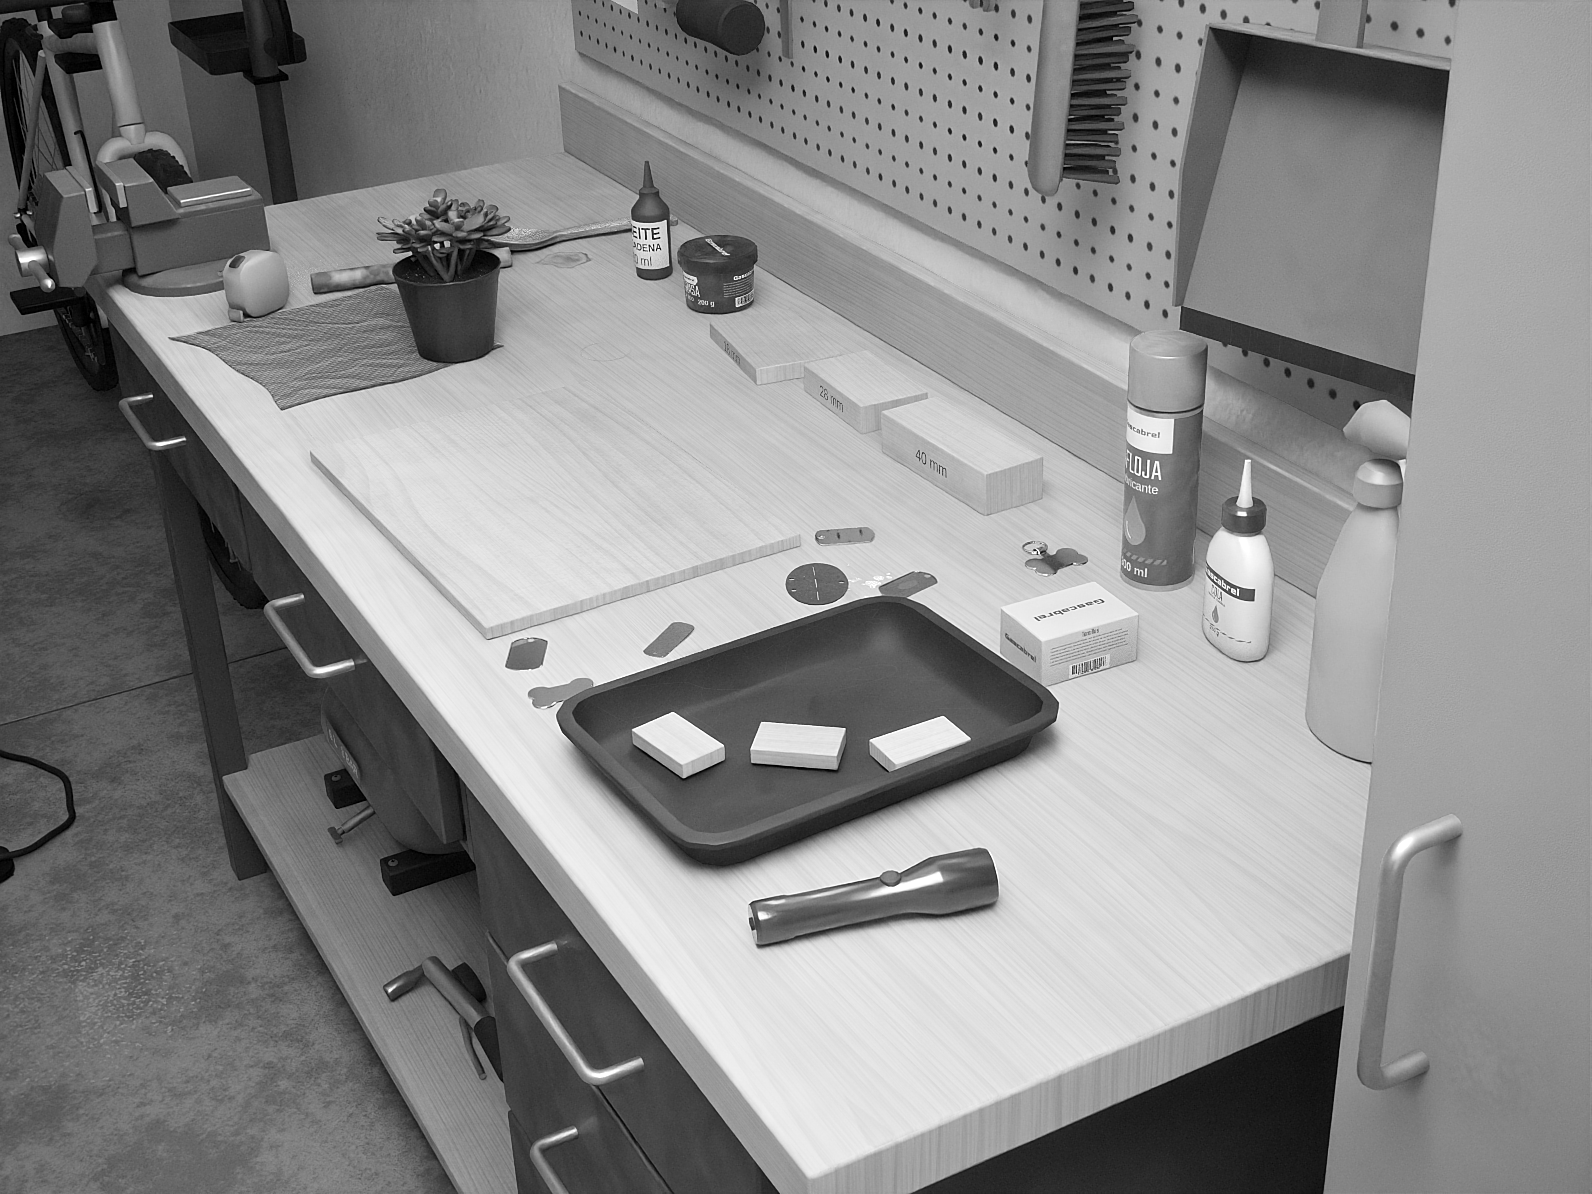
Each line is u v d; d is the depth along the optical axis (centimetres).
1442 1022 102.4
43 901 287.1
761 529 174.2
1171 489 160.8
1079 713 149.5
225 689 276.6
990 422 194.7
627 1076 135.0
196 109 470.6
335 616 180.9
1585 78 80.3
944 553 171.9
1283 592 164.1
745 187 231.8
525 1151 169.9
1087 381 182.7
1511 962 96.9
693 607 165.3
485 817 154.1
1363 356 142.8
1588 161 81.2
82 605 362.5
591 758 140.4
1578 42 80.1
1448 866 99.0
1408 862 96.6
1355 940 106.9
